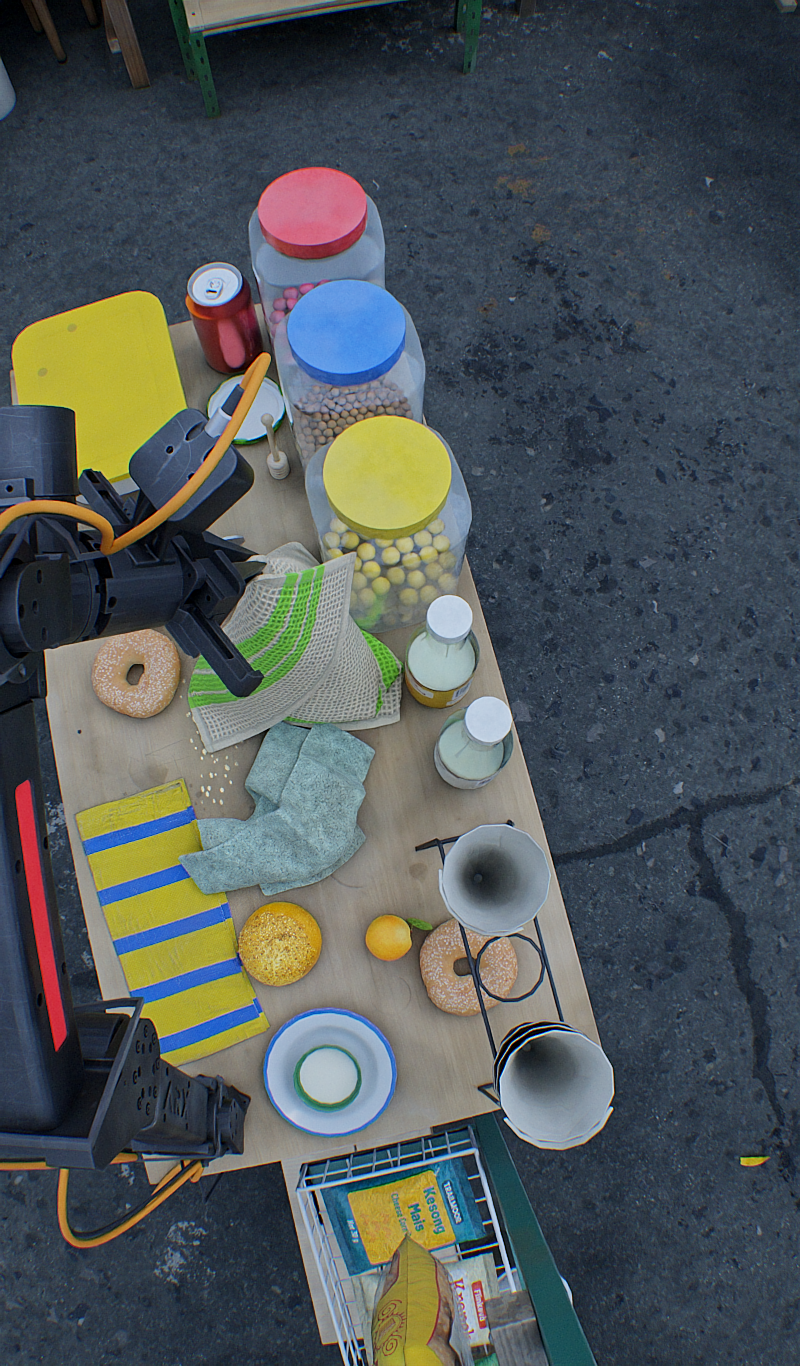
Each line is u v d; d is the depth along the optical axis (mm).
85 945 1471
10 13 2009
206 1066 743
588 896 1500
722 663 1596
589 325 1761
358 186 702
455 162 1867
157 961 761
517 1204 678
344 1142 729
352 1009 756
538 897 627
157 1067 437
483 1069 745
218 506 409
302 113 1905
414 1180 881
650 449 1695
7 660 312
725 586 1631
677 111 1925
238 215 1826
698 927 1487
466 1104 738
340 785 760
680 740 1563
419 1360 510
